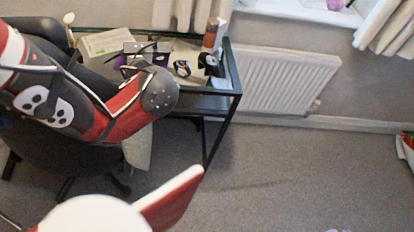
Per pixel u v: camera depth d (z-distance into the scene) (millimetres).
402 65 1279
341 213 1398
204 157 1474
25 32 581
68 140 809
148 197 235
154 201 233
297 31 1219
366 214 1386
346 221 1367
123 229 168
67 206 179
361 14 1150
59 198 1383
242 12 1144
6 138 872
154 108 499
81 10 1254
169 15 1057
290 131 1765
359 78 1397
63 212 175
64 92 384
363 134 1749
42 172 1569
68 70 547
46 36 586
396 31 945
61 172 1104
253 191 1501
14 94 325
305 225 1366
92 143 492
